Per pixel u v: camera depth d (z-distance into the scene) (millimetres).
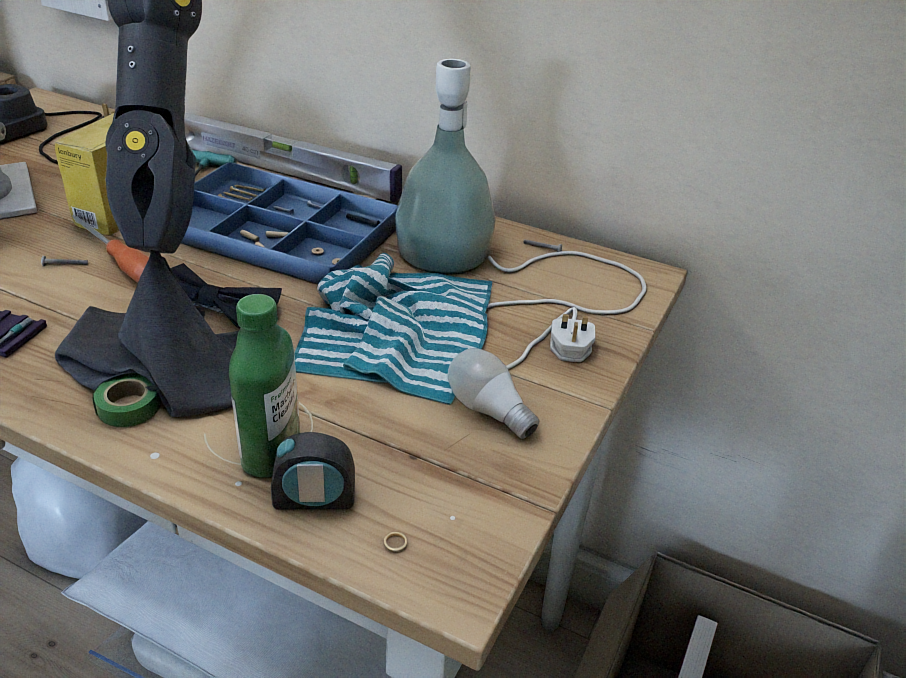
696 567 1424
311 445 719
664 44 1006
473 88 1151
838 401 1143
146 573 1329
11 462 1793
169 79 815
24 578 1560
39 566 1583
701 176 1069
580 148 1125
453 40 1128
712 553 1391
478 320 976
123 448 798
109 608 1318
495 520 749
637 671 1463
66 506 1443
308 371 901
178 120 826
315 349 933
